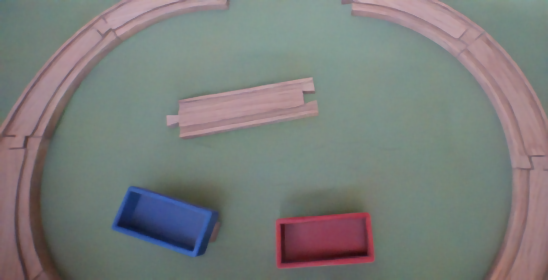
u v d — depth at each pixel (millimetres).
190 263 339
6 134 378
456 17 401
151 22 419
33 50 419
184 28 420
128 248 345
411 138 368
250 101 375
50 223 356
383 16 407
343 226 318
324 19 417
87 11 433
